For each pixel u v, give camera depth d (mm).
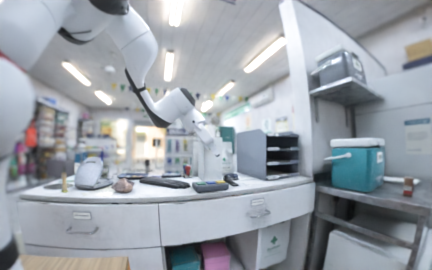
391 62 1448
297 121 893
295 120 908
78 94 4391
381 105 778
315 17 958
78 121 5283
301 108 861
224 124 7433
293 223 840
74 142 5075
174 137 2701
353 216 920
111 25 308
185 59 2979
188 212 511
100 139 3643
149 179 670
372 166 534
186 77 3839
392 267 351
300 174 857
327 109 889
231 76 3799
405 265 310
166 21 1898
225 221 556
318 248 821
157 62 3029
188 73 3618
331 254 631
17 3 107
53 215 352
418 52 1001
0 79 82
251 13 1771
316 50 903
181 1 1489
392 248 417
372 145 544
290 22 889
